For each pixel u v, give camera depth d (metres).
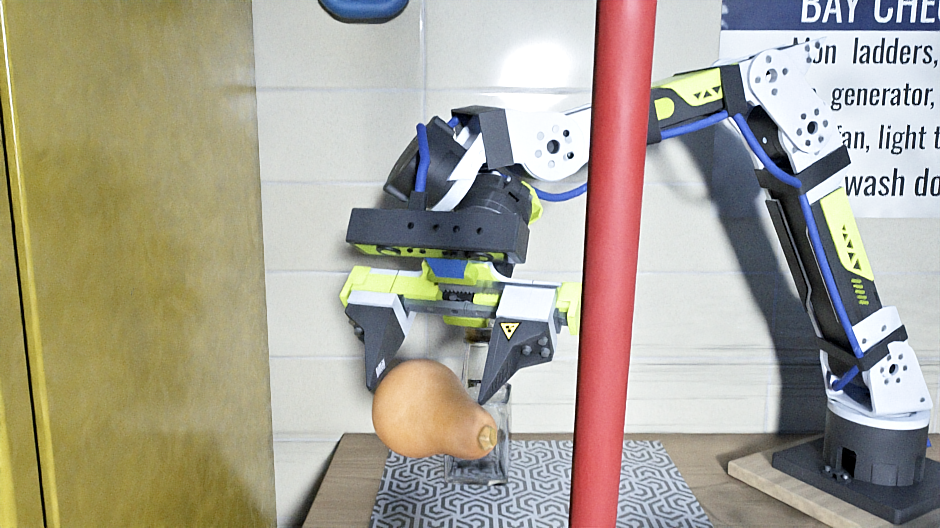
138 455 0.543
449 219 0.470
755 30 0.830
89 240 0.473
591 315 0.169
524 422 0.913
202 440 0.672
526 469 0.805
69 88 0.449
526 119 0.555
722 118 0.593
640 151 0.157
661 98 0.584
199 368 0.664
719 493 0.754
